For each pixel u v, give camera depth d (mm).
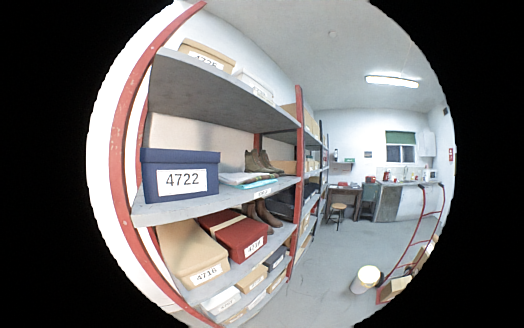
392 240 860
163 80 182
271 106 465
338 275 727
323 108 2788
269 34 797
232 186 431
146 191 150
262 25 656
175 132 483
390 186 1473
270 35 813
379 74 954
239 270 329
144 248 86
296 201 781
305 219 1142
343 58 982
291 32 747
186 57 152
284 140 1324
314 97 2287
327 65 1225
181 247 265
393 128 1769
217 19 443
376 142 2096
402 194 1280
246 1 303
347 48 776
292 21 581
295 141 1365
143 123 290
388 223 1366
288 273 771
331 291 524
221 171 760
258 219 713
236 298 299
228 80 273
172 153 210
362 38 507
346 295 393
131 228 73
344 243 1316
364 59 829
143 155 146
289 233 657
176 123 482
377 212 1609
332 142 2773
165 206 171
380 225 1433
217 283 230
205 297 144
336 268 853
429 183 747
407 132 1502
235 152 865
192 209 205
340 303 320
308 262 1079
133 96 82
